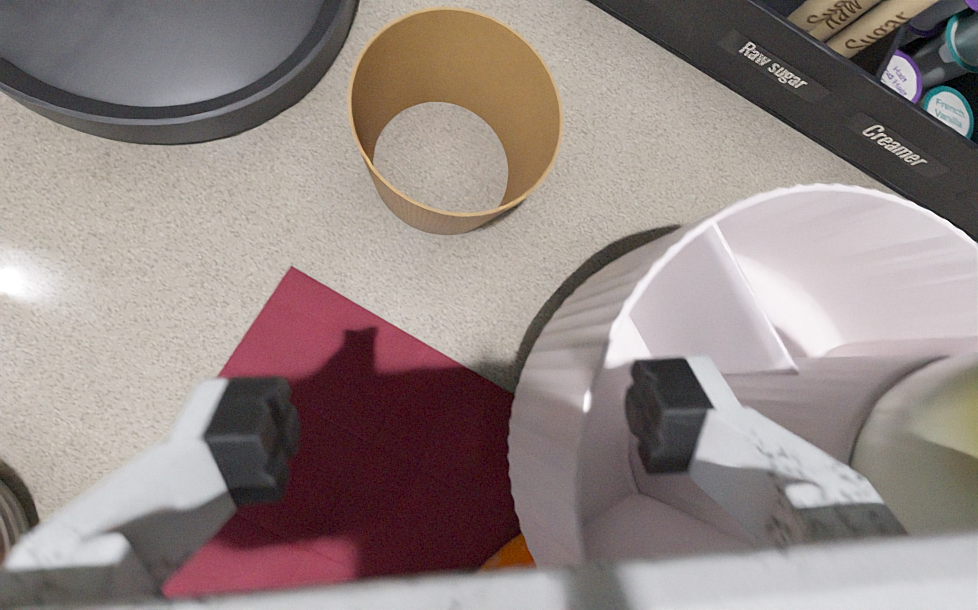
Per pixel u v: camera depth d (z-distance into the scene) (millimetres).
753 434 89
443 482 253
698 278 184
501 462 260
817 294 258
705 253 174
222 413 91
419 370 256
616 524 219
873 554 63
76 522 73
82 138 234
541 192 279
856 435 130
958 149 281
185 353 235
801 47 264
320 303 249
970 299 200
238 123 239
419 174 265
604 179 288
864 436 127
